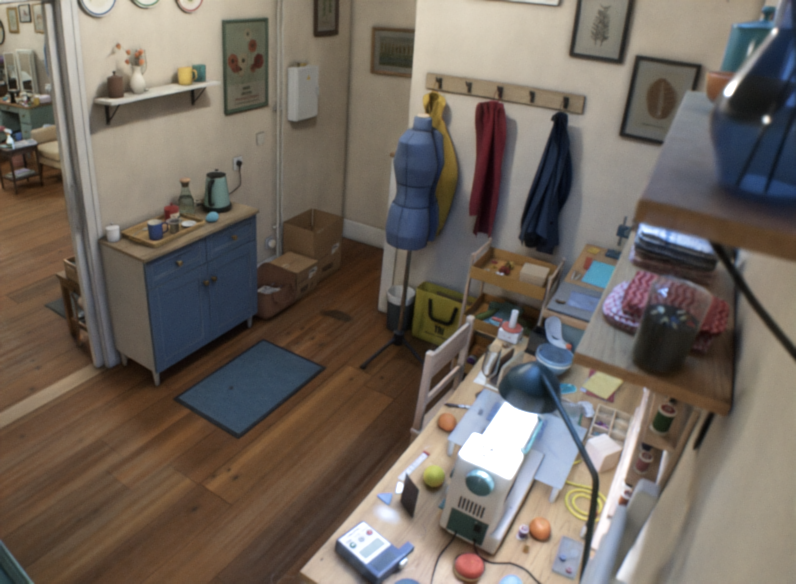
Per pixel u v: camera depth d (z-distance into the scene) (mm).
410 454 1800
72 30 2638
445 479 1696
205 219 3366
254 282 3705
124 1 2819
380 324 3906
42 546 2312
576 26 2588
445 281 3643
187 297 3258
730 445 590
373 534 1472
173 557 2286
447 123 3260
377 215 4924
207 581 2183
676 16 2301
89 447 2870
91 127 2907
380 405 3156
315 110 4221
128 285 3102
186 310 3283
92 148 2951
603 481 1638
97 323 3373
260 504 2547
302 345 3696
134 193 3260
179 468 2750
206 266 3298
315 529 2415
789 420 430
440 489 1661
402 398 3204
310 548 2325
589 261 2717
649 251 980
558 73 2751
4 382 3339
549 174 2837
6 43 7939
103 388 3307
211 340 3536
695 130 629
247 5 3497
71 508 2509
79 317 3976
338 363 3517
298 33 3959
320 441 2913
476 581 1368
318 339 3755
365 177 4867
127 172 3177
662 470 1030
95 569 2221
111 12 2783
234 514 2496
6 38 7894
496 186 3112
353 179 4954
